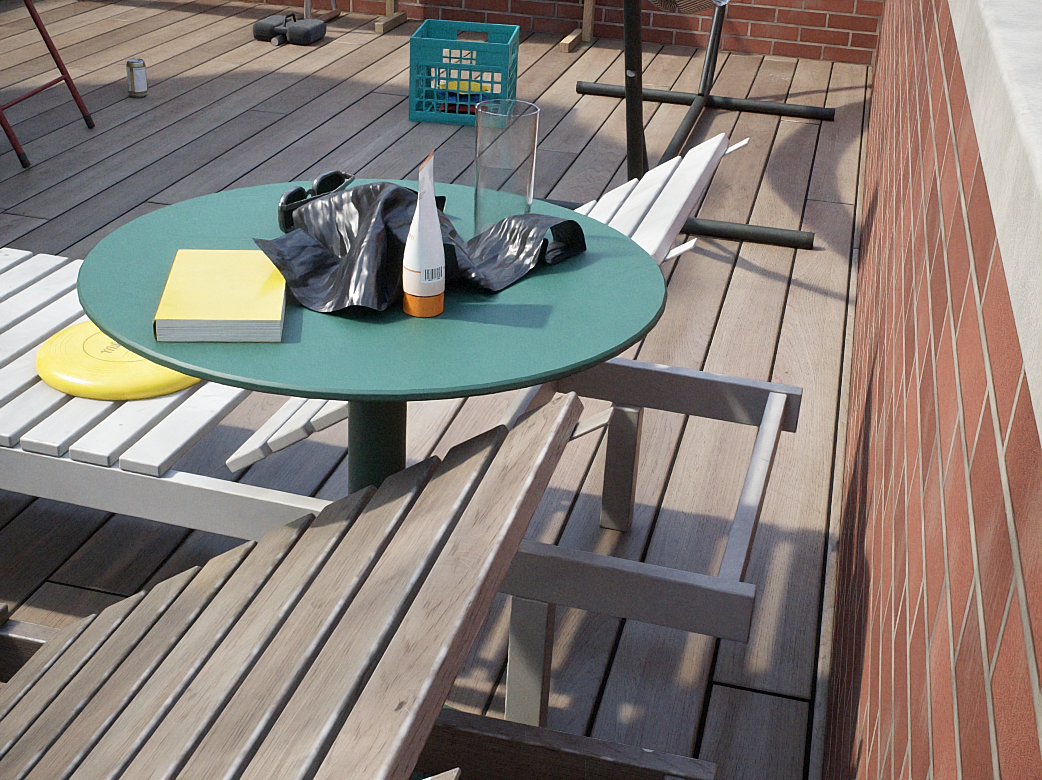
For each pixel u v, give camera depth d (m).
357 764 0.776
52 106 4.583
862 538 1.753
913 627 1.017
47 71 5.023
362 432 1.476
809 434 2.693
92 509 2.305
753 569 2.243
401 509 1.170
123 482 1.837
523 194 3.983
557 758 1.381
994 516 0.719
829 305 3.319
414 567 1.017
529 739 1.385
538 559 1.702
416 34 4.600
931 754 0.817
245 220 1.526
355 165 4.157
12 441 1.867
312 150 4.280
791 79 5.534
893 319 1.812
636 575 1.671
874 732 1.192
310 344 1.234
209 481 1.816
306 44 5.638
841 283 3.459
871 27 5.771
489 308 1.332
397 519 1.156
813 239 3.657
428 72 4.897
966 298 1.004
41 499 2.326
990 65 0.793
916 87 2.132
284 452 2.517
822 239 3.760
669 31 5.981
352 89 5.006
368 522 1.185
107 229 3.540
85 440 1.858
